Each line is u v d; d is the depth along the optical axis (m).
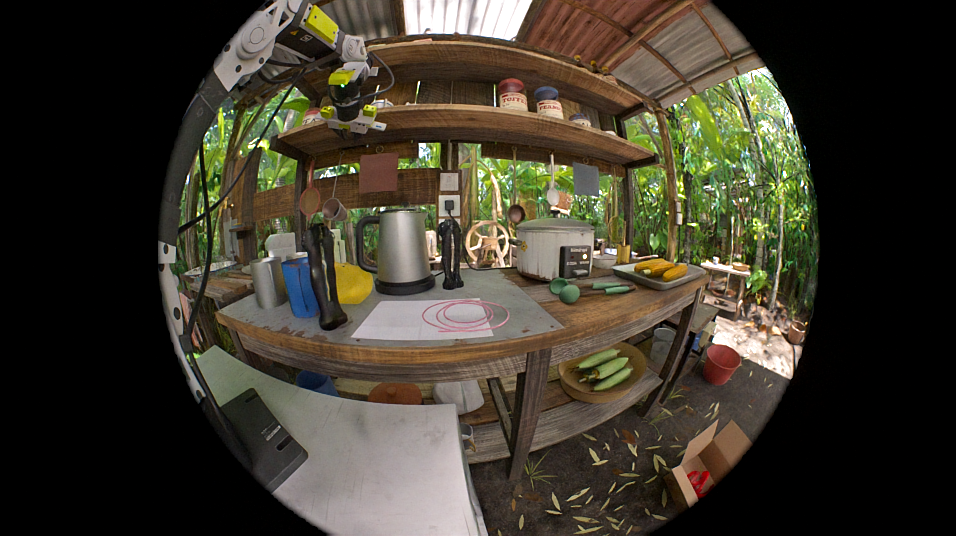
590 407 0.525
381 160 0.595
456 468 0.084
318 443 0.066
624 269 0.621
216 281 0.222
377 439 0.098
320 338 0.228
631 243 0.887
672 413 0.483
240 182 0.499
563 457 0.486
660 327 1.078
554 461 0.474
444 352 0.258
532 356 0.317
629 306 0.355
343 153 0.560
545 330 0.303
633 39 0.518
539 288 0.523
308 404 0.103
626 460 0.355
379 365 0.268
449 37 0.685
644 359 0.625
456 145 0.785
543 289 0.513
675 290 0.392
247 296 0.276
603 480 0.299
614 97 0.656
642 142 4.554
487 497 0.319
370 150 0.611
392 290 0.452
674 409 0.501
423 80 0.625
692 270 0.495
